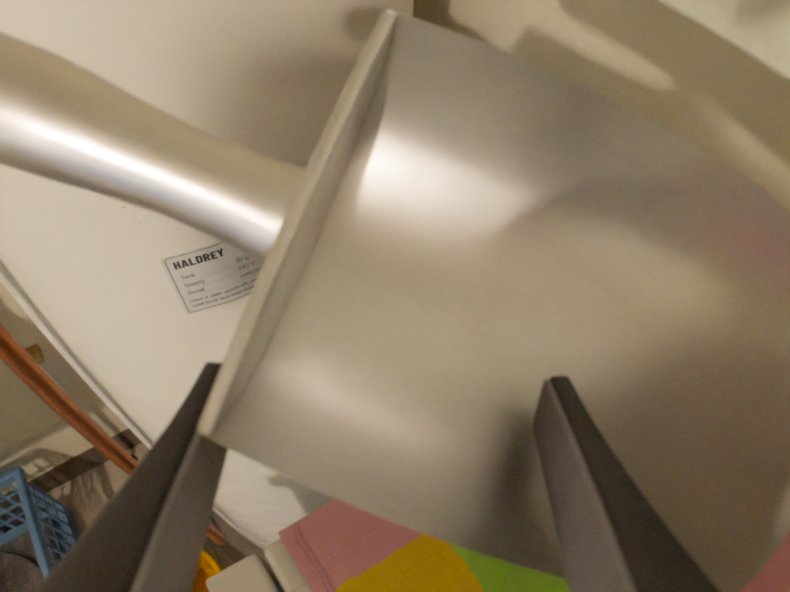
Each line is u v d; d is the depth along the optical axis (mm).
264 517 927
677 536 101
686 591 54
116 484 1379
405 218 108
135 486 65
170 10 243
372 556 234
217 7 256
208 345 465
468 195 106
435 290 111
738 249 103
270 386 92
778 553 229
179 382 503
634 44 421
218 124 310
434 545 238
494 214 107
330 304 105
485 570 231
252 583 227
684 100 406
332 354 101
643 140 91
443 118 99
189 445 75
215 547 1298
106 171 79
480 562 233
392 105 99
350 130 89
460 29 608
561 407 88
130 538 57
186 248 370
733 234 101
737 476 113
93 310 404
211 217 84
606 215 105
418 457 93
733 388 116
